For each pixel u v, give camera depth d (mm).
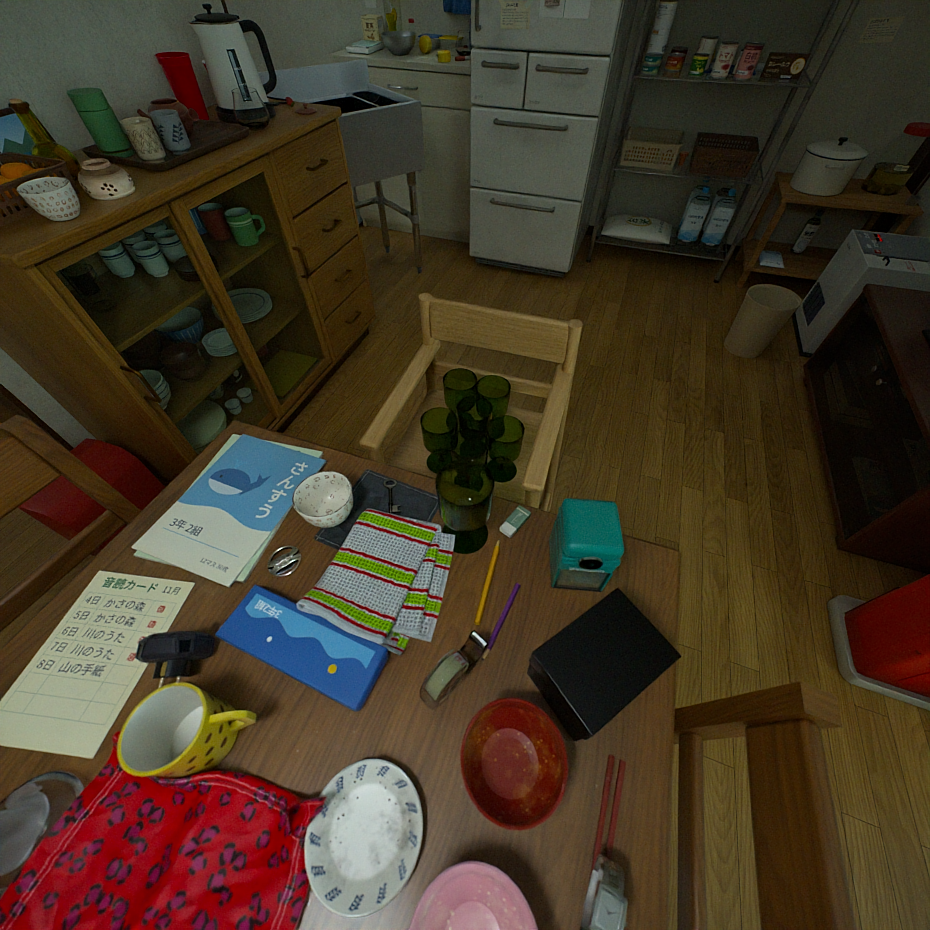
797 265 2414
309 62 2768
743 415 1840
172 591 616
